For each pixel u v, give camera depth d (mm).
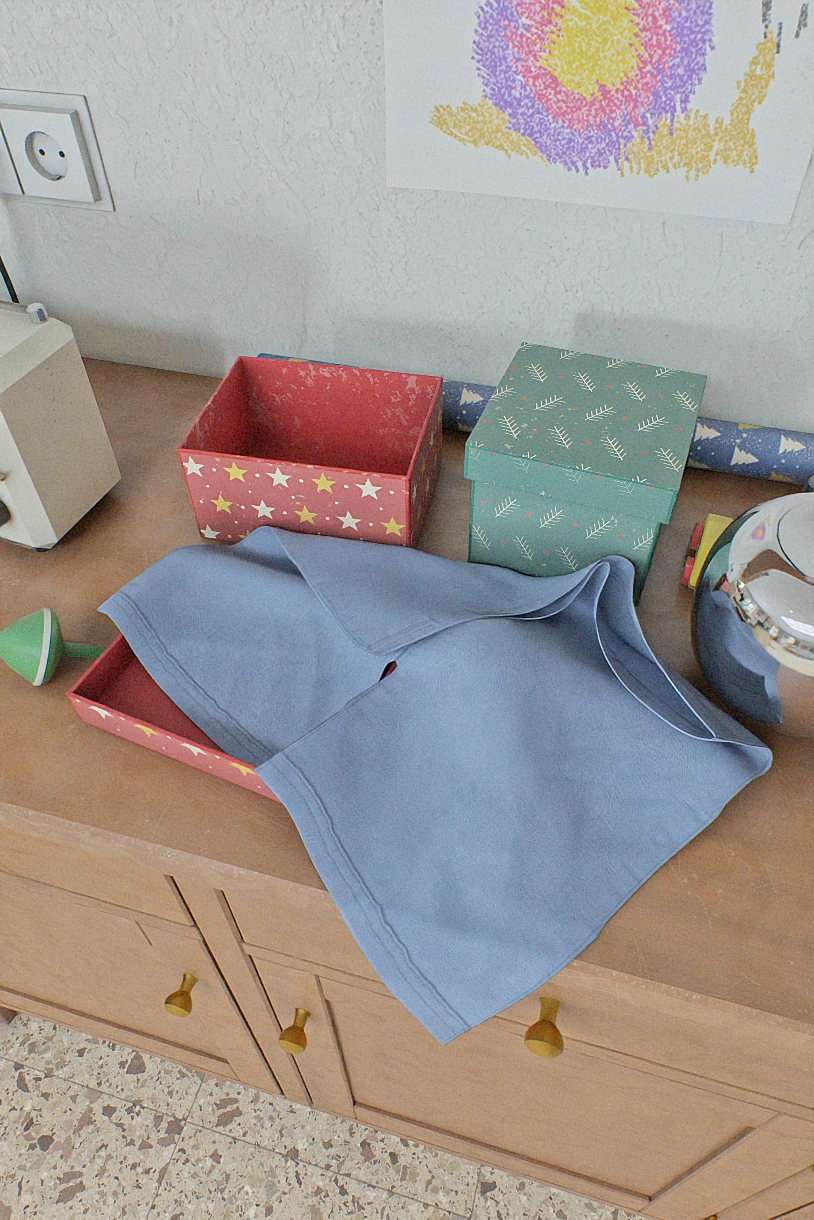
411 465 571
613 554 568
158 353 822
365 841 469
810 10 496
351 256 692
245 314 761
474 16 545
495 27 546
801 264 600
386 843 469
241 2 578
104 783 501
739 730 488
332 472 572
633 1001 436
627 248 626
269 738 515
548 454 533
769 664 451
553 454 533
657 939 434
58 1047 1189
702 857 465
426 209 646
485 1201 1062
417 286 695
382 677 550
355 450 715
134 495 685
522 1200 1062
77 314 814
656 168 580
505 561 610
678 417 559
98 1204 1063
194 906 584
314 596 563
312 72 598
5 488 576
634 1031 524
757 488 684
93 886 616
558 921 437
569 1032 559
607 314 667
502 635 506
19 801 493
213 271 738
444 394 715
